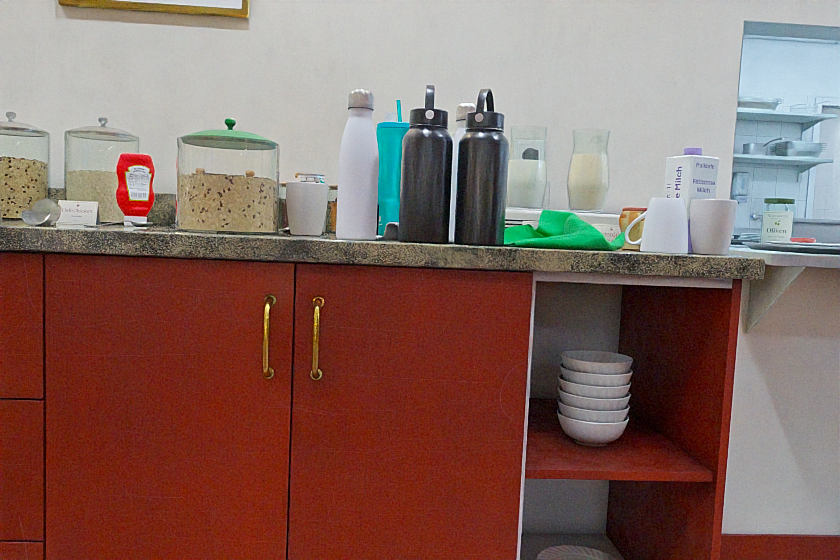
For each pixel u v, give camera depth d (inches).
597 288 75.63
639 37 74.95
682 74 75.63
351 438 51.22
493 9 73.59
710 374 55.95
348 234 49.91
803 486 80.79
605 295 75.77
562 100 74.94
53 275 48.70
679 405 61.19
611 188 76.15
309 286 50.04
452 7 73.27
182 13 71.15
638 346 70.80
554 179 75.62
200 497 50.79
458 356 51.26
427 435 51.61
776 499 80.69
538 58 74.37
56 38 70.73
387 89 73.52
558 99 74.90
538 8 73.92
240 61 72.21
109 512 50.41
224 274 49.53
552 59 74.49
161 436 50.21
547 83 74.67
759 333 78.80
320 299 49.99
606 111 75.38
